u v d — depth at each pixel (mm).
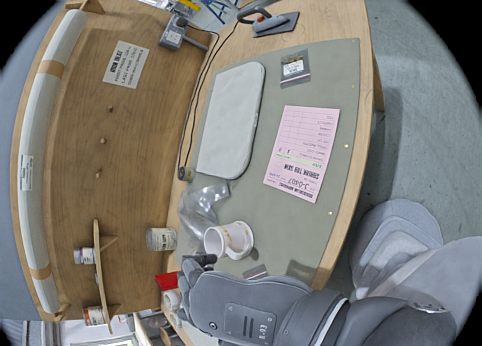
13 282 388
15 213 388
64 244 571
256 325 111
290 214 411
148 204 815
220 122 588
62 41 272
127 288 830
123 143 662
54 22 244
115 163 663
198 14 2946
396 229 493
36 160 368
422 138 649
